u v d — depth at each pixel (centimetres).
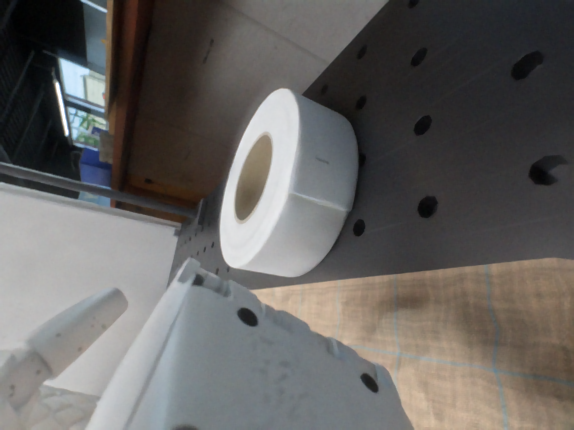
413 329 15.3
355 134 23.8
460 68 16.7
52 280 73.7
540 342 10.9
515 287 11.9
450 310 13.9
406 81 20.2
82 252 78.4
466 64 16.4
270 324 8.1
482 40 15.9
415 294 15.7
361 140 23.0
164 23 167.0
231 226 28.2
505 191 13.2
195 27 167.6
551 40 13.0
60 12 671.7
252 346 6.6
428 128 19.1
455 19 17.8
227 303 7.7
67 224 78.1
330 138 21.6
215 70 194.6
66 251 76.8
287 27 163.2
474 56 16.1
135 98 196.6
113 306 9.9
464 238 14.2
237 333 6.7
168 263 87.6
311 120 21.4
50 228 76.3
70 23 694.7
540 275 11.3
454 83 16.8
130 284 81.8
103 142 199.1
